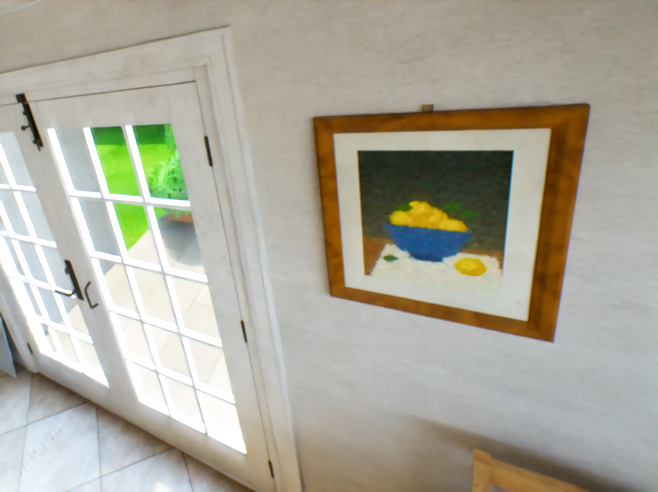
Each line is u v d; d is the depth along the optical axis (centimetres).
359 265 100.9
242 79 98.7
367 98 84.5
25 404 248.2
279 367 130.7
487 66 71.3
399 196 88.3
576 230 73.8
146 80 115.8
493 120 72.3
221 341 147.5
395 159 85.6
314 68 88.1
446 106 77.2
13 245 213.6
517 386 91.9
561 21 63.8
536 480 89.4
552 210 73.2
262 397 146.2
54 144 156.7
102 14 114.8
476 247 83.8
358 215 95.5
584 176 70.0
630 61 61.4
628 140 65.1
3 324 270.5
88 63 123.1
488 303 87.2
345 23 81.0
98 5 114.2
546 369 86.8
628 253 71.0
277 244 113.6
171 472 191.4
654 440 80.8
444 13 71.6
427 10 72.8
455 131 77.3
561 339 82.7
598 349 79.7
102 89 127.3
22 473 207.8
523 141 72.1
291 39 88.3
